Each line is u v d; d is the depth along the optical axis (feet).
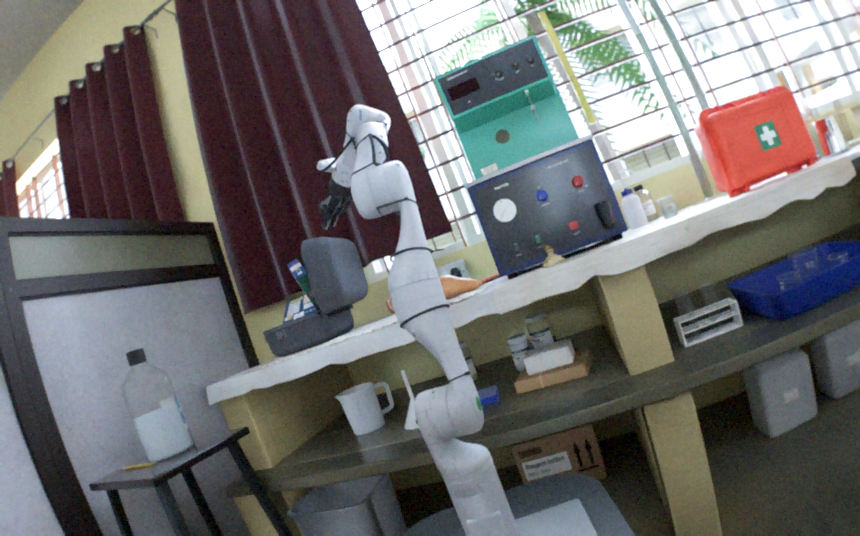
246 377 4.070
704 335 3.336
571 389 3.504
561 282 3.255
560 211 3.777
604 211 3.554
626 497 3.973
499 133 4.568
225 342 5.990
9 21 6.886
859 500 2.245
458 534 2.825
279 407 4.668
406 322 2.510
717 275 4.939
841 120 4.312
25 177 8.674
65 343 3.727
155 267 5.239
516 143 4.115
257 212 6.373
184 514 4.268
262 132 6.222
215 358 5.699
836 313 2.453
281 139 5.903
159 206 6.581
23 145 8.034
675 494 2.881
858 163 2.554
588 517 2.417
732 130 3.128
